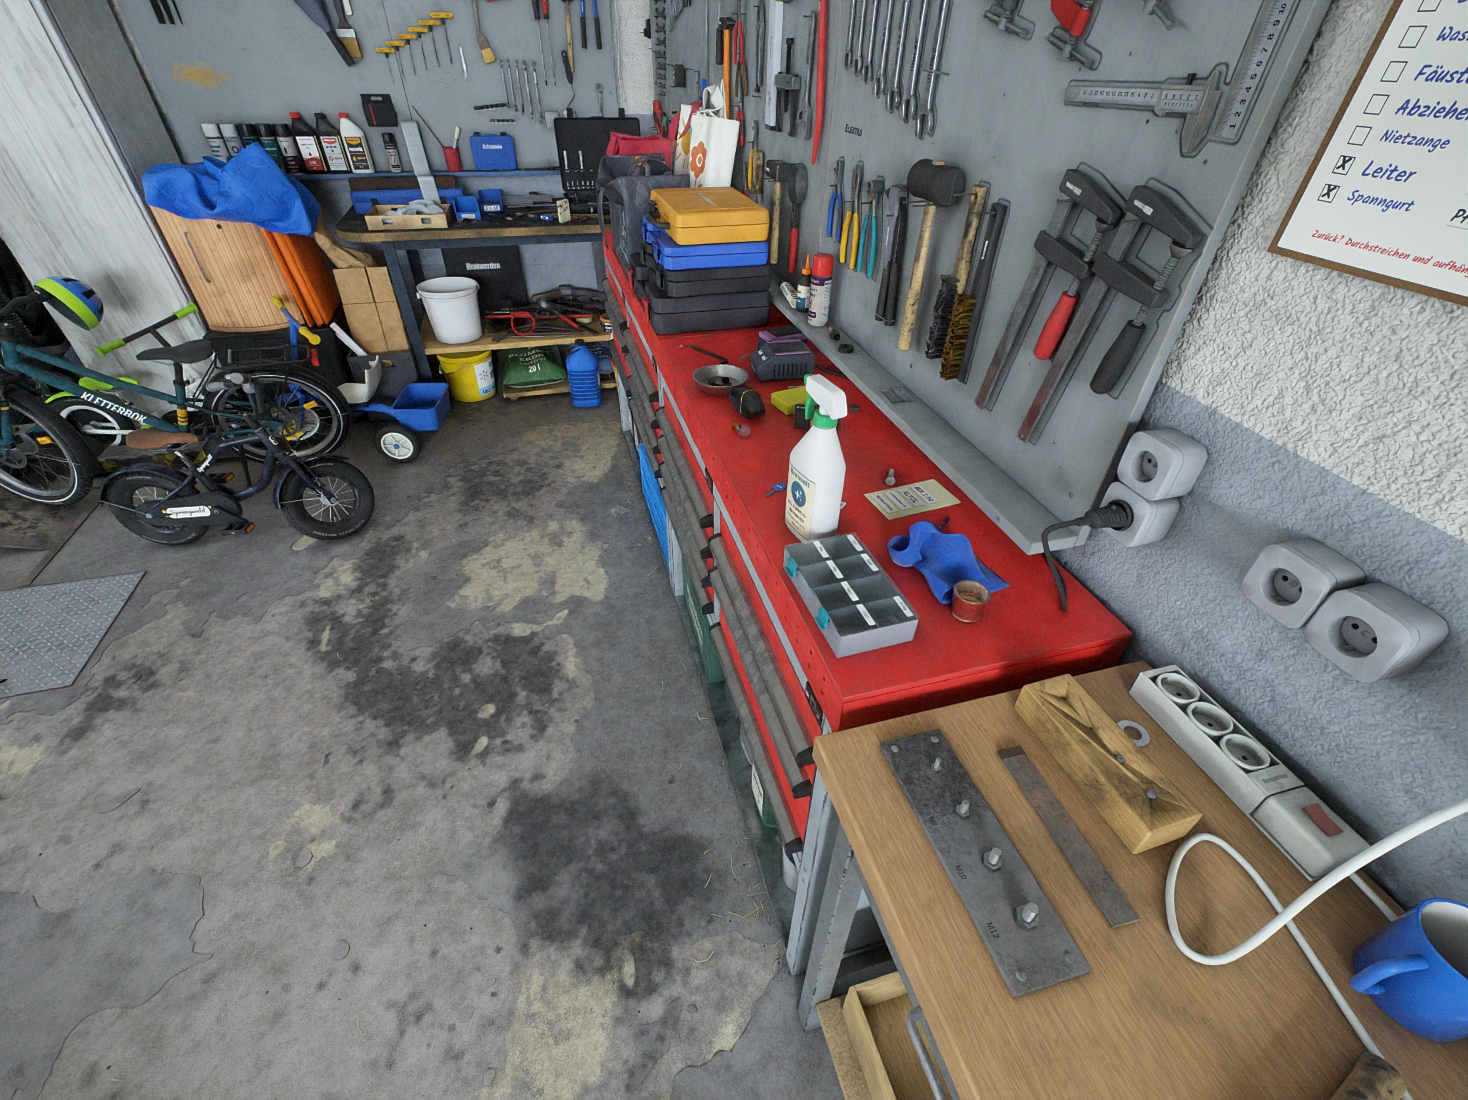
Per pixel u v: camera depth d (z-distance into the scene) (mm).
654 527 2616
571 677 2016
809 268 1660
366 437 3172
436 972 1382
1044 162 911
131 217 2660
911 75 1161
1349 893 659
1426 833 630
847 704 825
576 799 1694
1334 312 635
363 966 1390
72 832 1611
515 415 3384
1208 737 753
